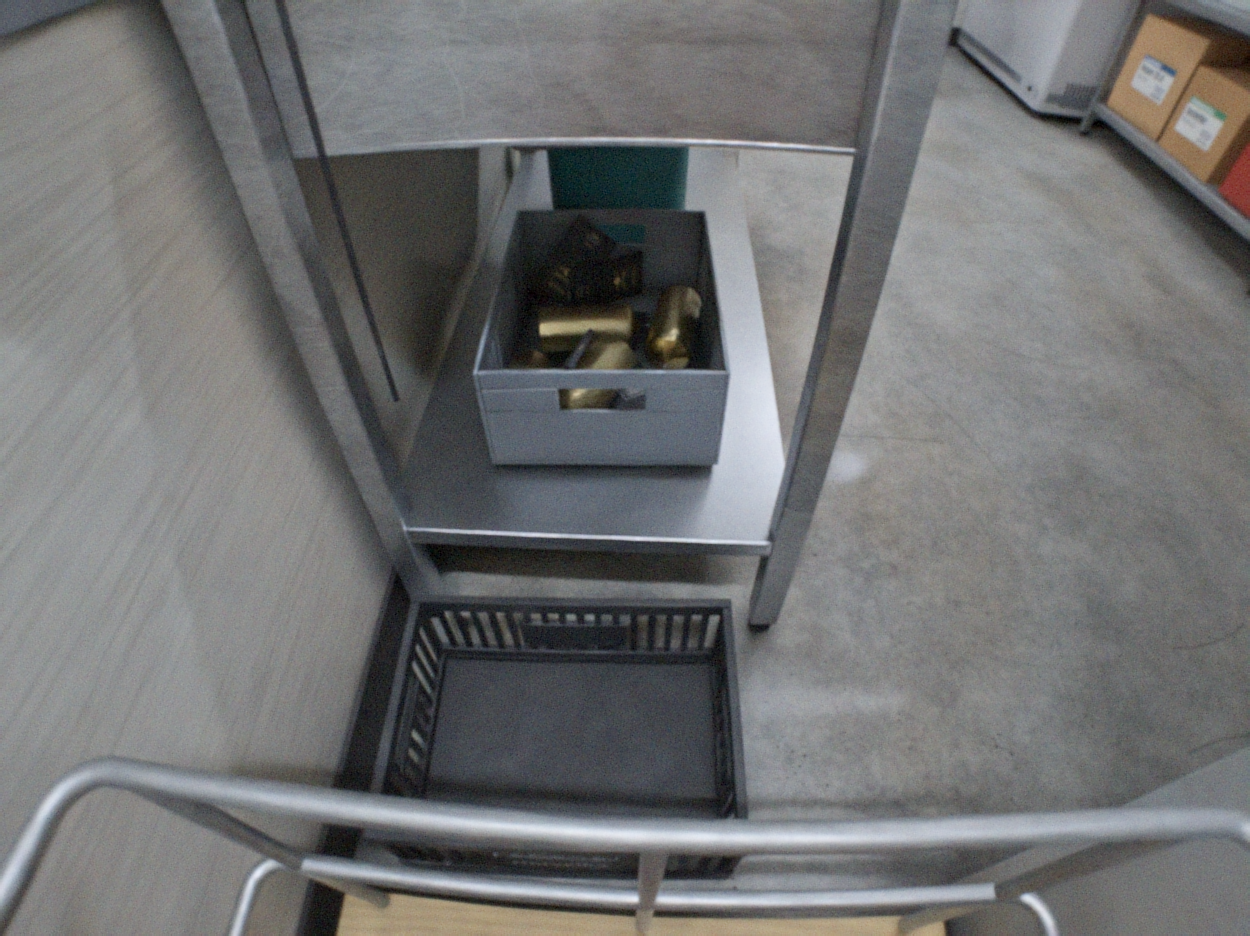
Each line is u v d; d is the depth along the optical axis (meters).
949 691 0.928
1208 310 1.589
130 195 0.406
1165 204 2.015
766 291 1.576
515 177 1.490
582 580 1.062
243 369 0.567
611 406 0.942
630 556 1.091
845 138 0.485
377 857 0.787
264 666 0.612
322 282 0.588
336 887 0.581
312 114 0.415
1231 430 1.283
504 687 0.924
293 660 0.670
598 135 0.497
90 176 0.370
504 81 0.466
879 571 1.067
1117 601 1.015
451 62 0.455
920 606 1.023
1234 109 1.705
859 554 1.089
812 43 0.433
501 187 1.512
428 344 1.081
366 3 0.421
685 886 0.770
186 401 0.489
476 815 0.317
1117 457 1.229
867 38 0.427
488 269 1.229
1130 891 0.441
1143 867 0.431
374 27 0.434
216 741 0.529
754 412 0.974
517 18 0.431
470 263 1.300
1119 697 0.907
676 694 0.917
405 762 0.753
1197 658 0.941
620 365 0.896
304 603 0.696
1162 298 1.619
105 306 0.395
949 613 1.013
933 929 0.676
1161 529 1.111
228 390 0.546
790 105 0.469
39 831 0.302
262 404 0.603
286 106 0.478
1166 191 2.088
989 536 1.108
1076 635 0.978
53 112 0.339
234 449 0.560
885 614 1.015
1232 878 0.358
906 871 0.771
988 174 2.083
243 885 0.498
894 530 1.119
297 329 0.602
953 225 1.826
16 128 0.317
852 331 0.578
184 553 0.492
